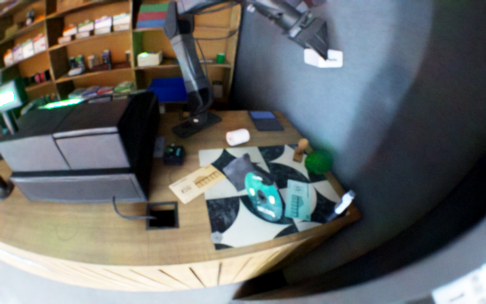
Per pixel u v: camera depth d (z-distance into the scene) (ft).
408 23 0.745
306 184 1.588
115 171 0.975
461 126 0.577
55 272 1.065
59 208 0.916
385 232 1.144
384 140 1.201
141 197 1.160
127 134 0.993
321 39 1.037
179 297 2.564
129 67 4.292
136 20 3.685
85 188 0.946
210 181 1.469
